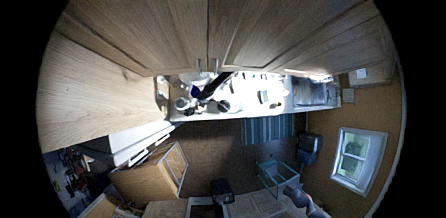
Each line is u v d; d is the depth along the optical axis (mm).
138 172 940
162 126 896
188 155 1971
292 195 1035
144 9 133
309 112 2160
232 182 2069
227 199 1523
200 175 1993
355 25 82
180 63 462
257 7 170
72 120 110
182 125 1961
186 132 1969
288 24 205
